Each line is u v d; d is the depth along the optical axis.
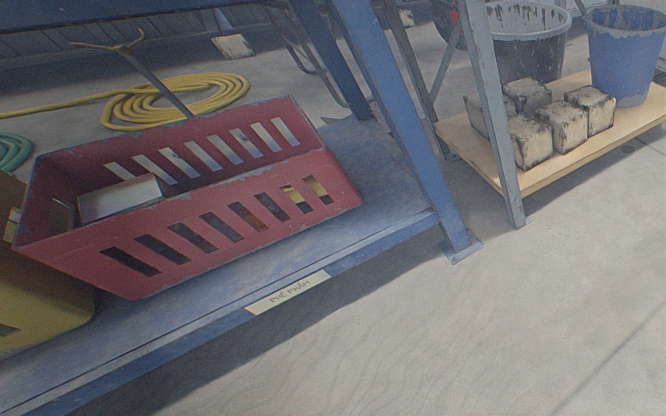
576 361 0.721
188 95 1.397
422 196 0.793
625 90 1.166
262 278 0.622
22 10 0.299
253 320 0.749
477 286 0.837
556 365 0.714
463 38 1.779
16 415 0.461
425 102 1.040
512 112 1.024
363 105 0.990
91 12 0.323
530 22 1.626
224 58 1.655
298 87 1.490
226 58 1.628
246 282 0.614
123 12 0.335
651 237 0.978
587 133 1.066
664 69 1.520
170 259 0.571
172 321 0.558
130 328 0.546
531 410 0.652
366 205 0.764
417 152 0.646
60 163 0.600
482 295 0.820
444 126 1.084
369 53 0.499
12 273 0.475
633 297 0.837
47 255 0.469
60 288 0.523
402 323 0.761
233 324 0.593
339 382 0.670
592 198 1.082
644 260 0.919
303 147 0.847
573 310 0.804
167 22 1.469
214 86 1.460
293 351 0.707
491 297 0.818
